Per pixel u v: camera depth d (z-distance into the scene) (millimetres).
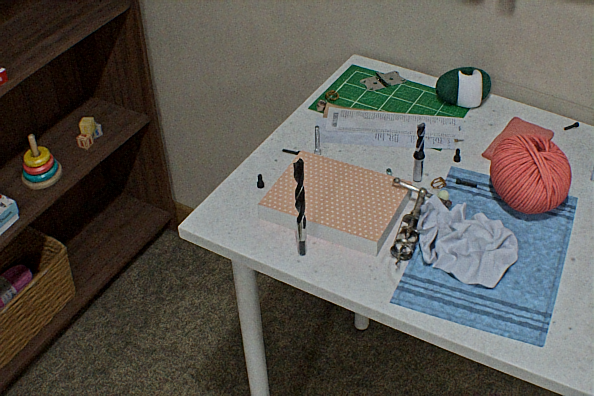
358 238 1118
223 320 2030
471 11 1378
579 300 1037
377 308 1049
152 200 2265
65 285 1944
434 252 1101
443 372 1868
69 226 2221
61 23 1741
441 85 1387
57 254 1957
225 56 1798
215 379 1882
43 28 1729
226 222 1193
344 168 1236
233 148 1981
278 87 1766
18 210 1756
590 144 1313
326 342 1961
